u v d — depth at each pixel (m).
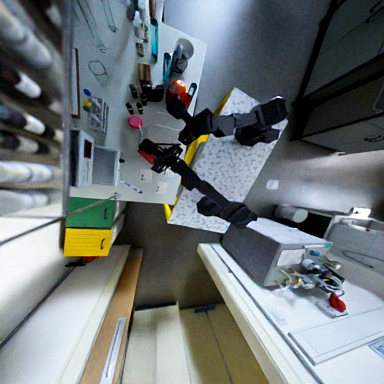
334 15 1.389
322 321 0.953
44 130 0.223
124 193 0.644
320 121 1.541
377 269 1.280
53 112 0.229
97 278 1.076
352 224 1.747
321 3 1.471
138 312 1.836
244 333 0.886
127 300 0.962
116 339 0.696
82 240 0.949
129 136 0.586
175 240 1.803
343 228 1.549
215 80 1.404
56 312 0.788
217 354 1.669
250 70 1.467
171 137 0.631
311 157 2.031
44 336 0.671
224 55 1.363
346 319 0.958
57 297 0.878
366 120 1.189
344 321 0.940
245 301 1.022
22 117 0.186
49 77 0.217
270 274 1.117
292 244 1.085
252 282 1.264
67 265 1.015
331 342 0.789
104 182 0.557
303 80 1.660
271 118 0.440
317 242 1.190
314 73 1.491
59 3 0.199
